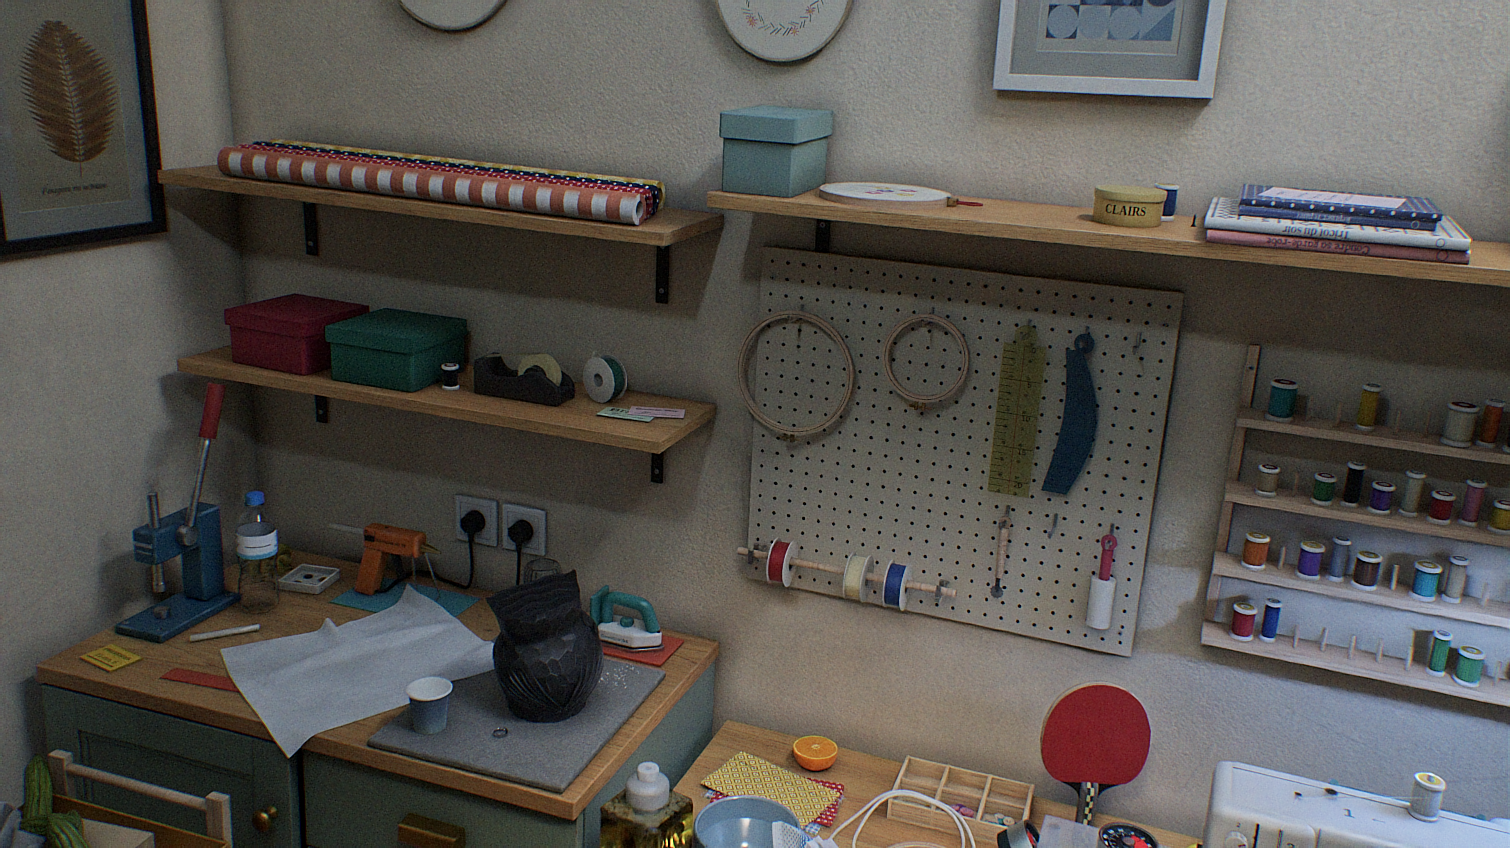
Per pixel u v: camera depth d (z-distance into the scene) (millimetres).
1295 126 1668
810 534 2042
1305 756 1879
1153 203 1610
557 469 2197
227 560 2387
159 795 1833
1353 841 1458
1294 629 1836
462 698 1912
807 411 1988
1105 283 1799
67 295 1984
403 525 2343
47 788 1878
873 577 1957
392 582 2286
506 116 2055
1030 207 1751
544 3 1982
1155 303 1766
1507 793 1797
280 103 2195
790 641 2127
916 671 2060
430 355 2051
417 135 2120
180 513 2118
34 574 2007
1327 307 1711
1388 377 1708
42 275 1940
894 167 1859
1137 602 1885
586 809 1750
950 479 1935
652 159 1987
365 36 2105
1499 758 1788
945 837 1906
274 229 2268
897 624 2050
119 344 2087
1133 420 1818
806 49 1842
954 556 1966
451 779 1763
